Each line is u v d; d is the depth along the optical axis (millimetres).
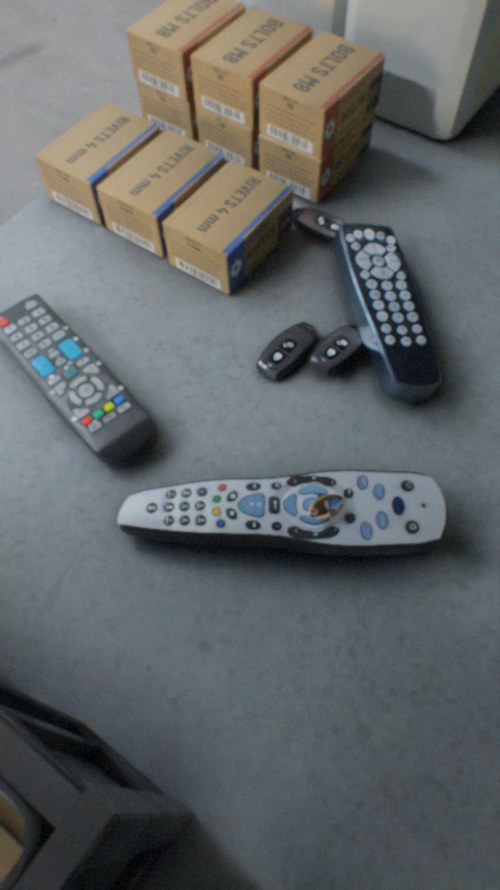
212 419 491
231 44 573
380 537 415
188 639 412
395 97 630
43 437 487
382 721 386
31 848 170
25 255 580
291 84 543
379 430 483
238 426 488
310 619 416
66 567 437
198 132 633
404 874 348
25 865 168
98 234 591
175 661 405
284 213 558
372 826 359
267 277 561
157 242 560
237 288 555
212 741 382
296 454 475
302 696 393
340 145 580
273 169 604
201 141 639
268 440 481
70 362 495
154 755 379
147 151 575
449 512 450
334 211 599
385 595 422
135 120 597
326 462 471
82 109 1042
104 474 471
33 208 610
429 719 385
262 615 418
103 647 410
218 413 494
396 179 618
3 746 182
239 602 422
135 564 437
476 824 359
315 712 389
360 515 420
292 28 583
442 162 629
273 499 426
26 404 502
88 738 346
